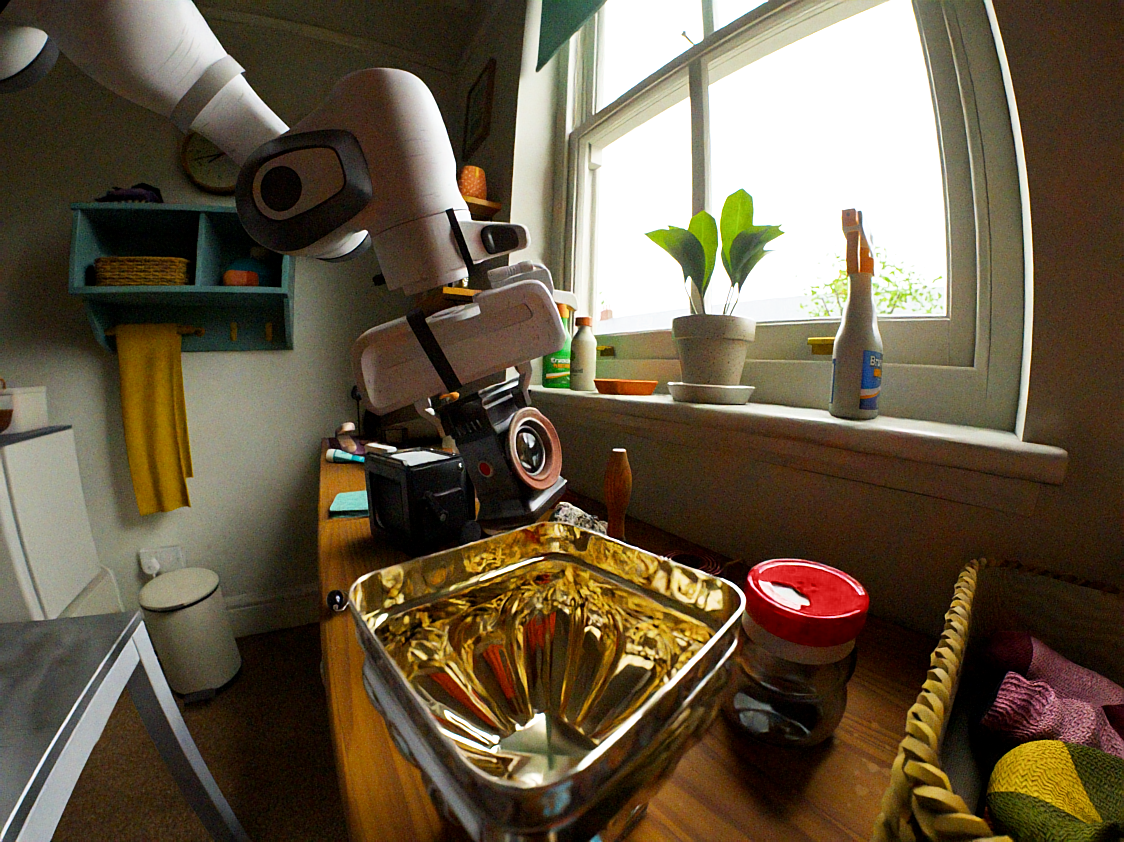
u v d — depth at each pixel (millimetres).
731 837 145
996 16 185
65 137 597
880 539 347
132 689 301
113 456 863
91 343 784
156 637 761
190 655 805
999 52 231
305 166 215
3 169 492
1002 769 107
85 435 800
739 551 491
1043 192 202
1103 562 187
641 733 91
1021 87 191
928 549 308
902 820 88
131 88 164
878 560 348
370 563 423
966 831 63
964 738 168
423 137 248
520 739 167
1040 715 127
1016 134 238
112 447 859
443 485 470
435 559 176
